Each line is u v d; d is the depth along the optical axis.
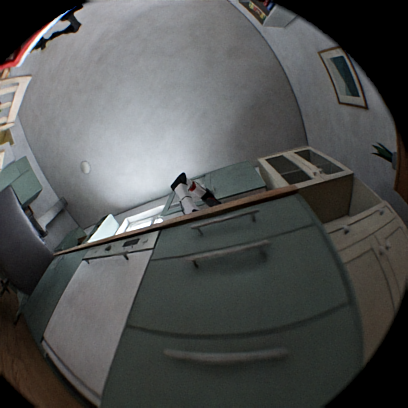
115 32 0.826
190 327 0.292
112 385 0.186
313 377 0.066
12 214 0.555
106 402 0.132
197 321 0.298
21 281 0.559
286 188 0.481
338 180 0.596
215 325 0.272
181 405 0.127
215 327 0.268
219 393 0.135
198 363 0.210
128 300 0.434
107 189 2.918
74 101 1.754
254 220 0.464
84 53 1.054
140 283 0.482
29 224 0.706
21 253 0.607
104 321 0.390
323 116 0.892
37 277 0.711
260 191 1.084
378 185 0.397
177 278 0.433
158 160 2.384
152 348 0.273
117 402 0.137
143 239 0.688
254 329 0.224
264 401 0.080
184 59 1.270
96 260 0.748
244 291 0.307
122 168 2.573
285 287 0.258
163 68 1.402
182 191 0.869
